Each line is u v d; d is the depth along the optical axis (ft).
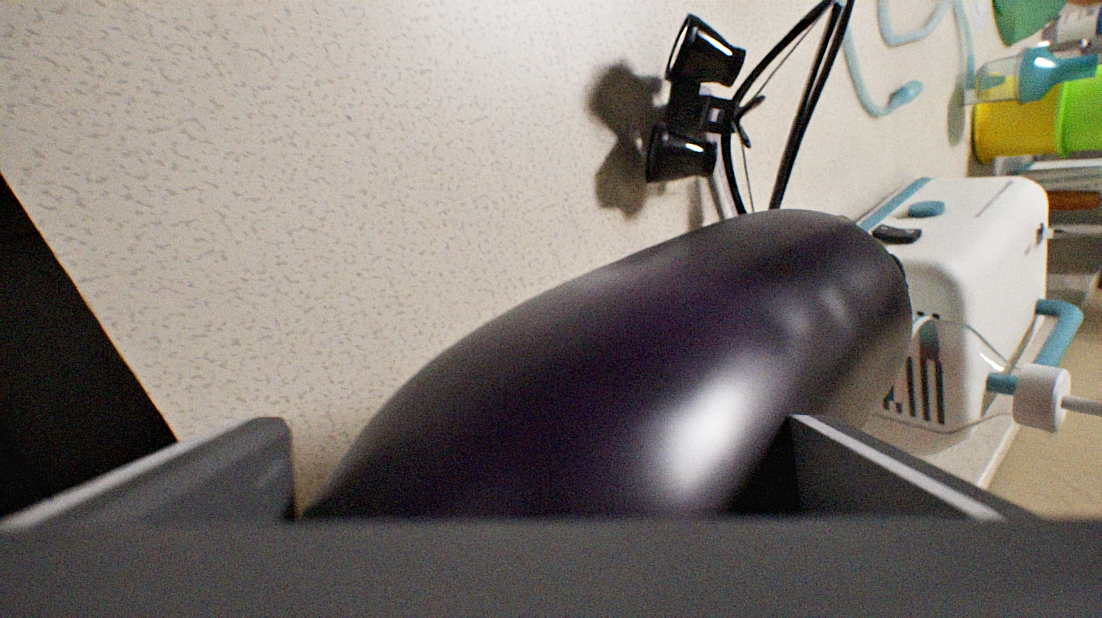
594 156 0.890
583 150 0.875
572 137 0.858
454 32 0.719
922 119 1.677
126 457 2.943
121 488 0.194
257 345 0.617
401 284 0.713
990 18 1.942
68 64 0.496
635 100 0.932
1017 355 1.369
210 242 0.579
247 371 0.614
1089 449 1.433
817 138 1.311
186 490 0.209
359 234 0.673
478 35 0.740
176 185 0.555
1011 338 1.315
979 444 1.469
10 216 2.568
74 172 0.507
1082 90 1.728
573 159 0.864
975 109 1.924
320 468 0.676
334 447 0.684
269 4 0.587
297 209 0.627
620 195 0.935
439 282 0.746
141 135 0.534
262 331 0.619
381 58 0.665
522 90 0.793
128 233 0.536
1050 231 1.339
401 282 0.713
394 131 0.685
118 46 0.516
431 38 0.701
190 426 0.586
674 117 0.928
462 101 0.737
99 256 0.525
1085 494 1.322
